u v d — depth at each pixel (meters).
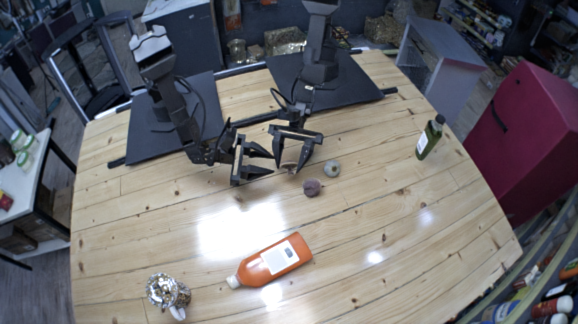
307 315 0.558
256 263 0.586
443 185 0.766
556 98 0.657
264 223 0.692
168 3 1.454
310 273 0.619
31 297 0.981
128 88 1.598
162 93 0.551
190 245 0.646
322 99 0.923
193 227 0.676
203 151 0.680
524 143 0.850
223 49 2.131
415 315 0.545
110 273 0.571
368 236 0.675
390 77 1.065
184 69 1.829
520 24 1.914
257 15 1.969
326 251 0.652
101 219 0.663
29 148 0.796
